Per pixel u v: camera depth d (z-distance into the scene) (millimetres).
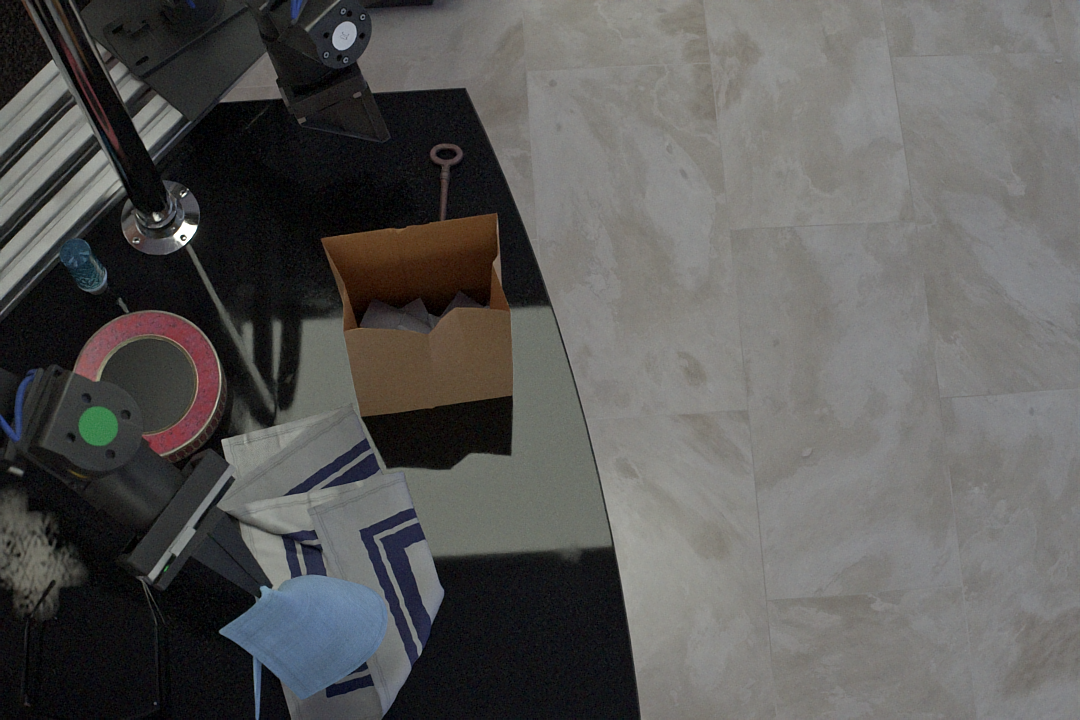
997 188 2732
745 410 2612
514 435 1654
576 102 2760
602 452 2588
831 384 2627
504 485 1639
